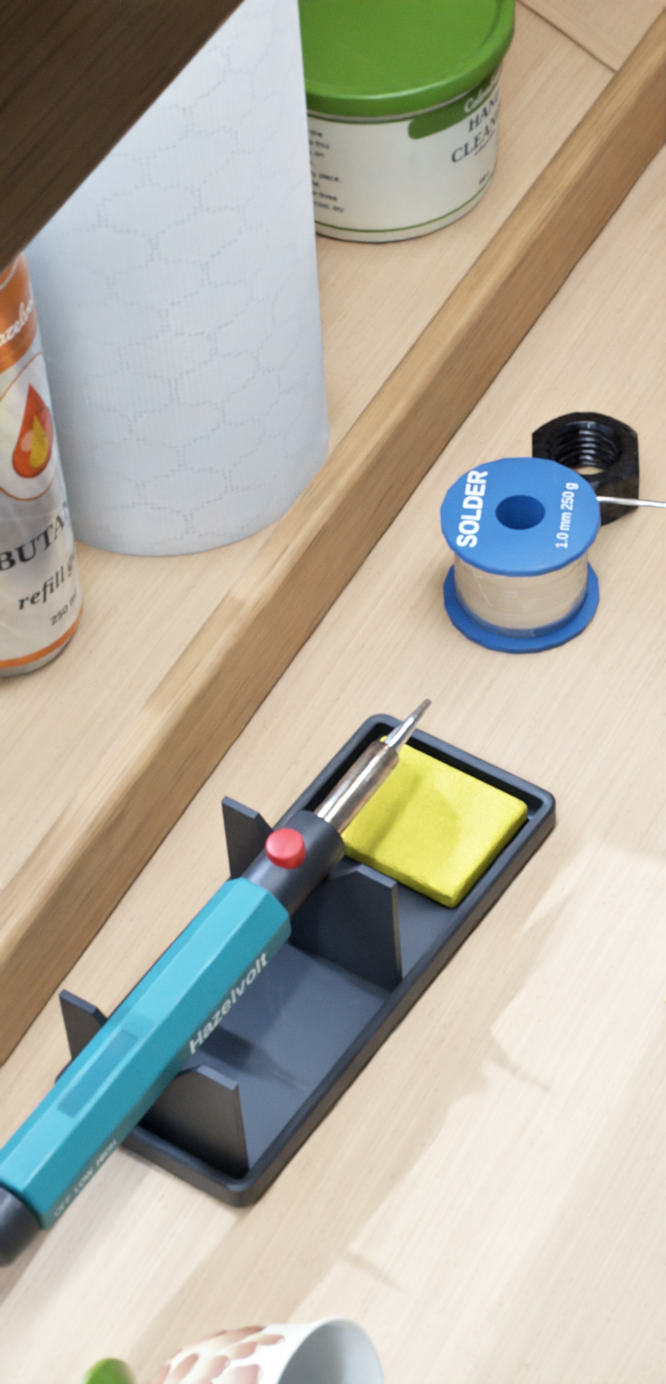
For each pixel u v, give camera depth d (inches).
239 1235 35.73
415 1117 36.71
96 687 41.06
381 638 41.53
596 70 49.10
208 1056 37.17
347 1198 36.02
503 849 39.09
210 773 39.96
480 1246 35.59
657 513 42.93
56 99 14.17
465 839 38.80
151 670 41.24
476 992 37.84
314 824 36.47
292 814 39.04
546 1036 37.42
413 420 42.20
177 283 39.07
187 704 38.61
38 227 14.41
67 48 14.11
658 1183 36.09
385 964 37.33
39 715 40.77
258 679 40.30
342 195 45.80
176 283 39.07
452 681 41.03
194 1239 35.70
